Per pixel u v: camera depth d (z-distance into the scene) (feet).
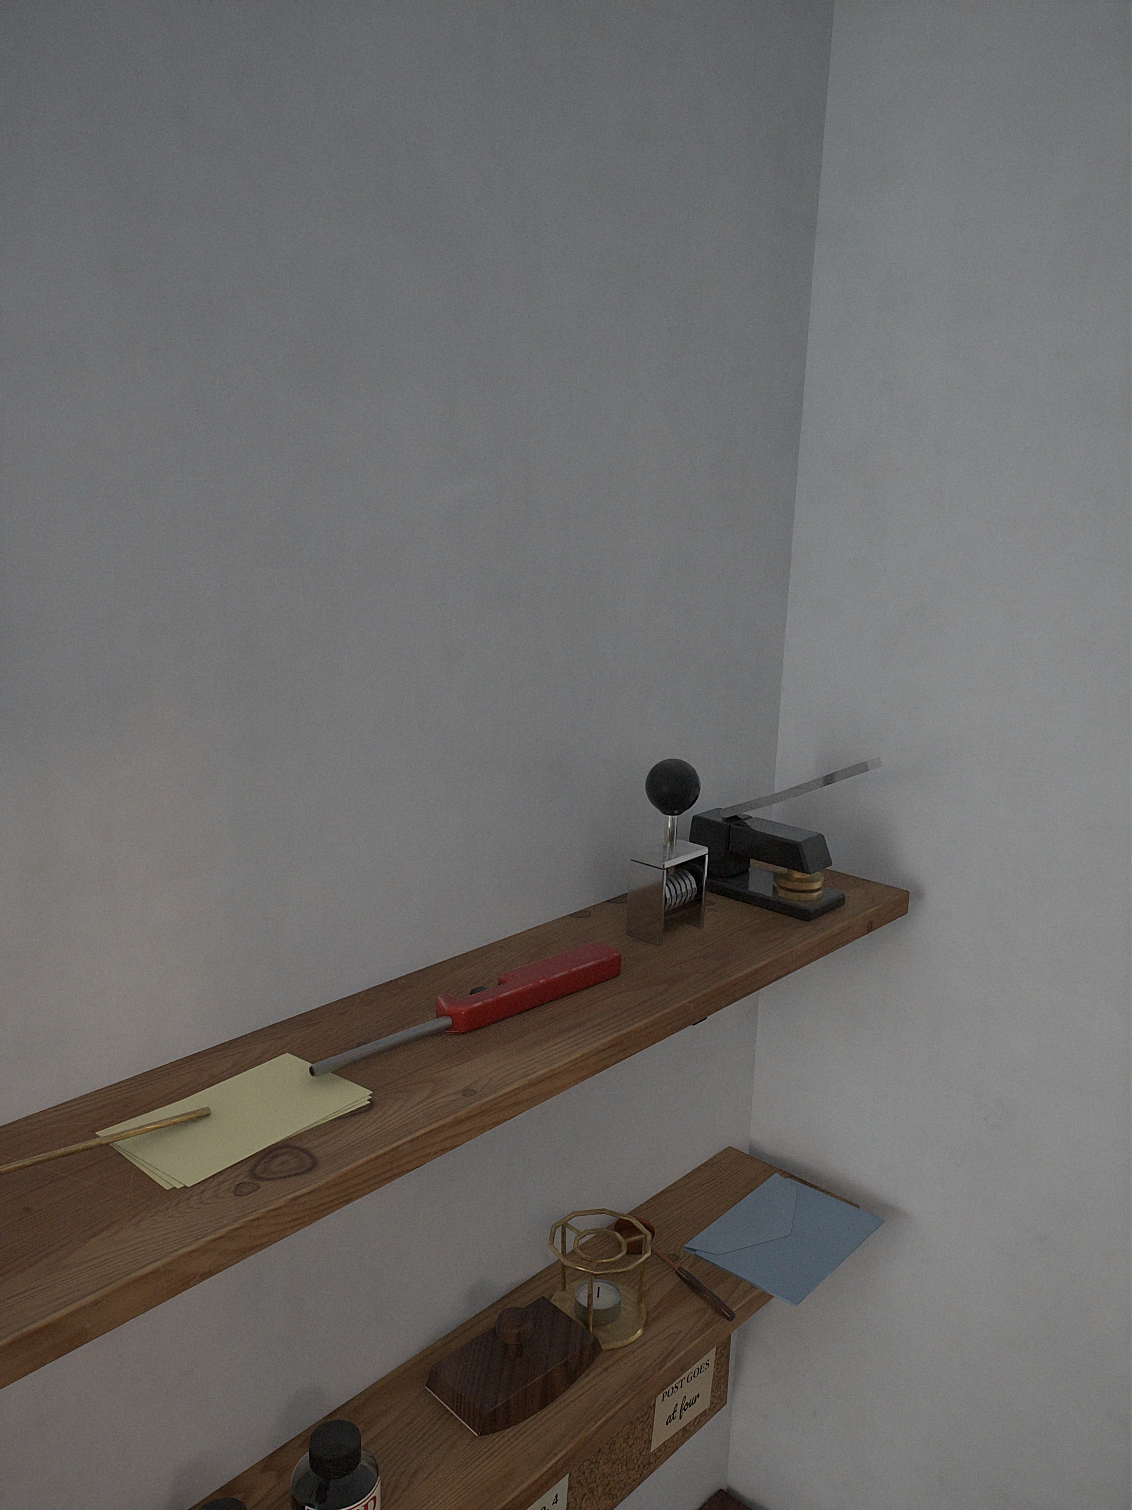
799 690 3.977
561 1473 2.988
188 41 2.206
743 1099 4.318
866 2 3.502
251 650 2.516
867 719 3.835
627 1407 3.156
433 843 2.991
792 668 3.981
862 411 3.689
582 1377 3.217
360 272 2.548
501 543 2.978
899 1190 4.029
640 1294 3.453
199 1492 2.825
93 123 2.110
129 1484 2.678
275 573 2.525
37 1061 2.338
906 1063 3.937
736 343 3.514
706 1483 4.611
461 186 2.700
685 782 3.157
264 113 2.333
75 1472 2.572
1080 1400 3.738
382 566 2.724
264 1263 2.840
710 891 3.612
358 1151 2.248
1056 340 3.304
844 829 3.949
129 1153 2.220
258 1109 2.371
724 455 3.568
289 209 2.405
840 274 3.670
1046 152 3.252
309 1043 2.642
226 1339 2.799
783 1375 4.469
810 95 3.557
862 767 3.293
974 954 3.726
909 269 3.533
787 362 3.714
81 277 2.138
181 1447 2.763
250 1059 2.568
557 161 2.892
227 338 2.356
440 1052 2.619
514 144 2.788
